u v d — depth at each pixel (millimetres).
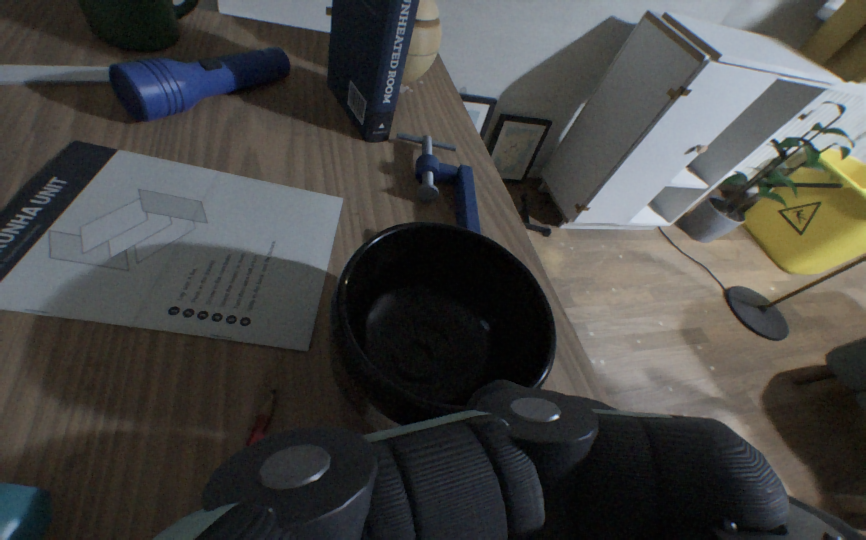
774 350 1515
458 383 236
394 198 348
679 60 1087
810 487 1183
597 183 1389
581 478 58
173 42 396
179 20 433
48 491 164
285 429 214
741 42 1151
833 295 1861
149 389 209
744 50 1098
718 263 1776
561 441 57
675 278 1626
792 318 1669
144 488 184
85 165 282
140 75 295
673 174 1394
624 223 1608
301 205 312
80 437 190
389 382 155
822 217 1724
